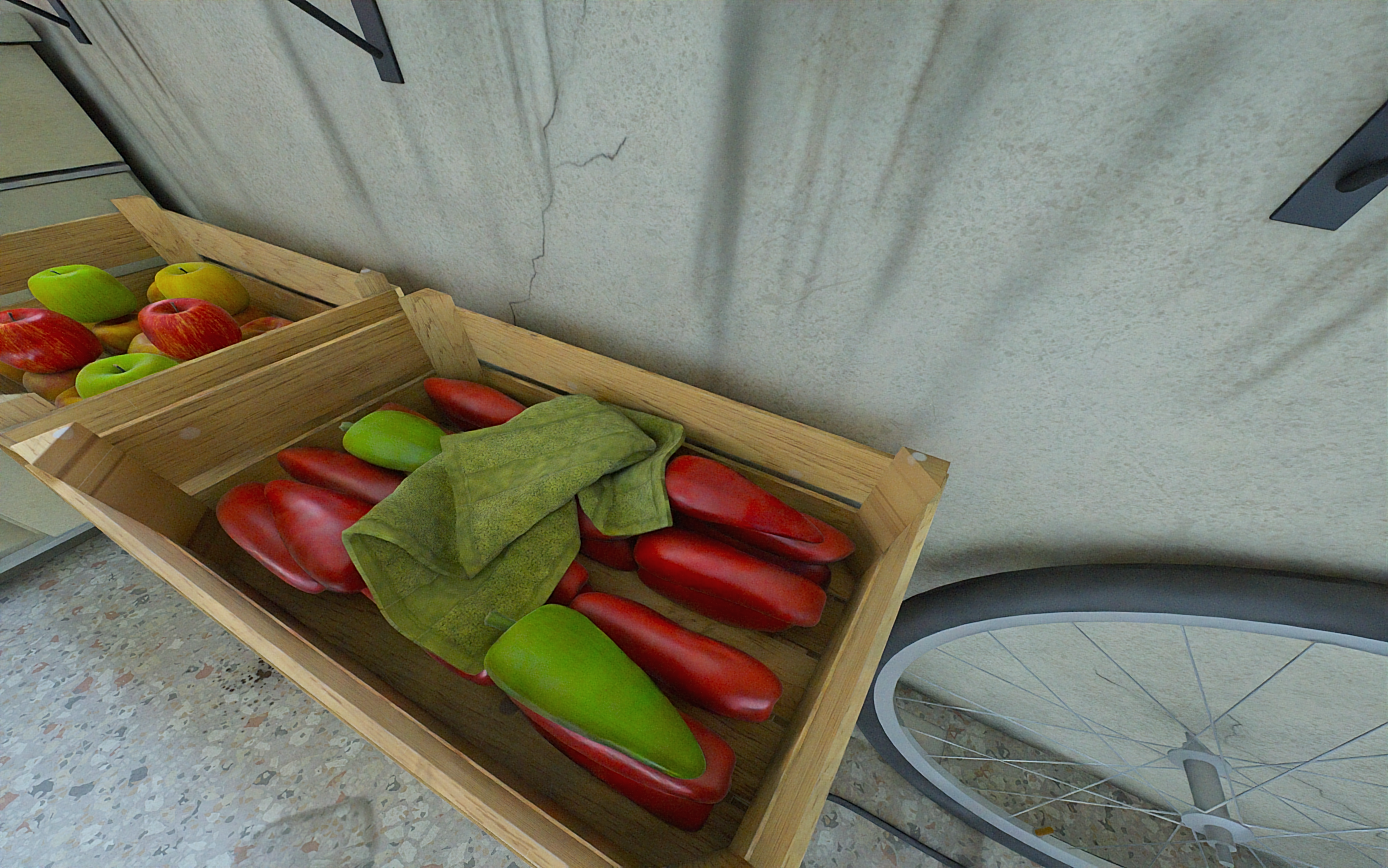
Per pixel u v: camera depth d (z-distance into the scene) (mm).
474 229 465
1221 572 322
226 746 670
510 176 396
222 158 585
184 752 662
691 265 377
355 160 472
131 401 366
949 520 449
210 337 508
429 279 566
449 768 207
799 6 232
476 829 618
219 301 577
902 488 337
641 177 341
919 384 358
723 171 310
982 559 467
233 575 389
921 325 324
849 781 678
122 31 492
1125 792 682
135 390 365
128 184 685
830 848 621
